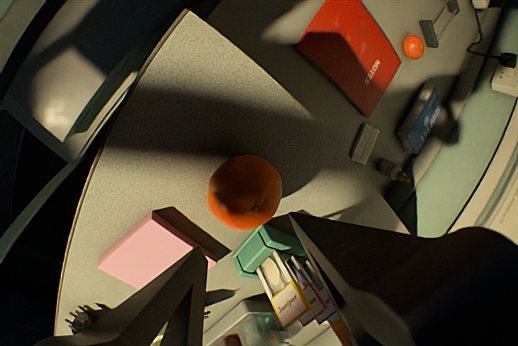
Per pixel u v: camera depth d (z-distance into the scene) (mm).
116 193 127
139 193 134
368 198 229
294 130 153
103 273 152
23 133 662
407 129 402
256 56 264
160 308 53
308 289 156
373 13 280
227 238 179
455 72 430
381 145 432
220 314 239
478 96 391
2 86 526
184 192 146
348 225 53
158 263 154
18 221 355
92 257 141
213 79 118
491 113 350
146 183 133
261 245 167
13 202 752
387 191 527
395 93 379
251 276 176
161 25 595
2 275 841
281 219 191
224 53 113
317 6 252
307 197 190
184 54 106
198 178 145
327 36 268
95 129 698
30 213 405
